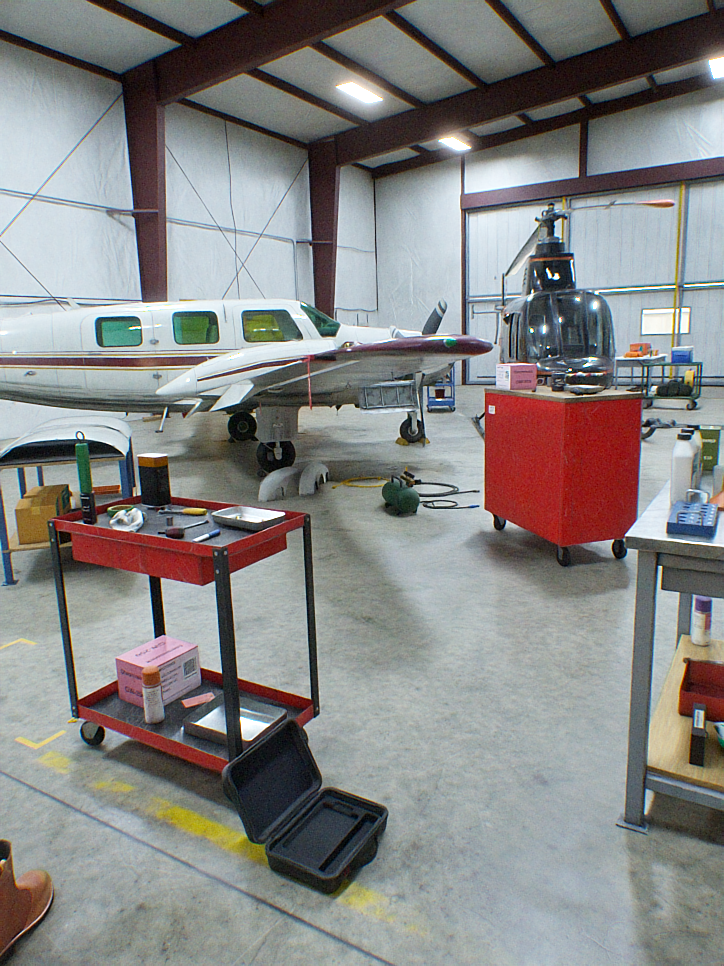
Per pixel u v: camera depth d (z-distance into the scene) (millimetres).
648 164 17436
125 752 2587
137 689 2624
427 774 2398
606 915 1796
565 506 4319
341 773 2419
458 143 17915
